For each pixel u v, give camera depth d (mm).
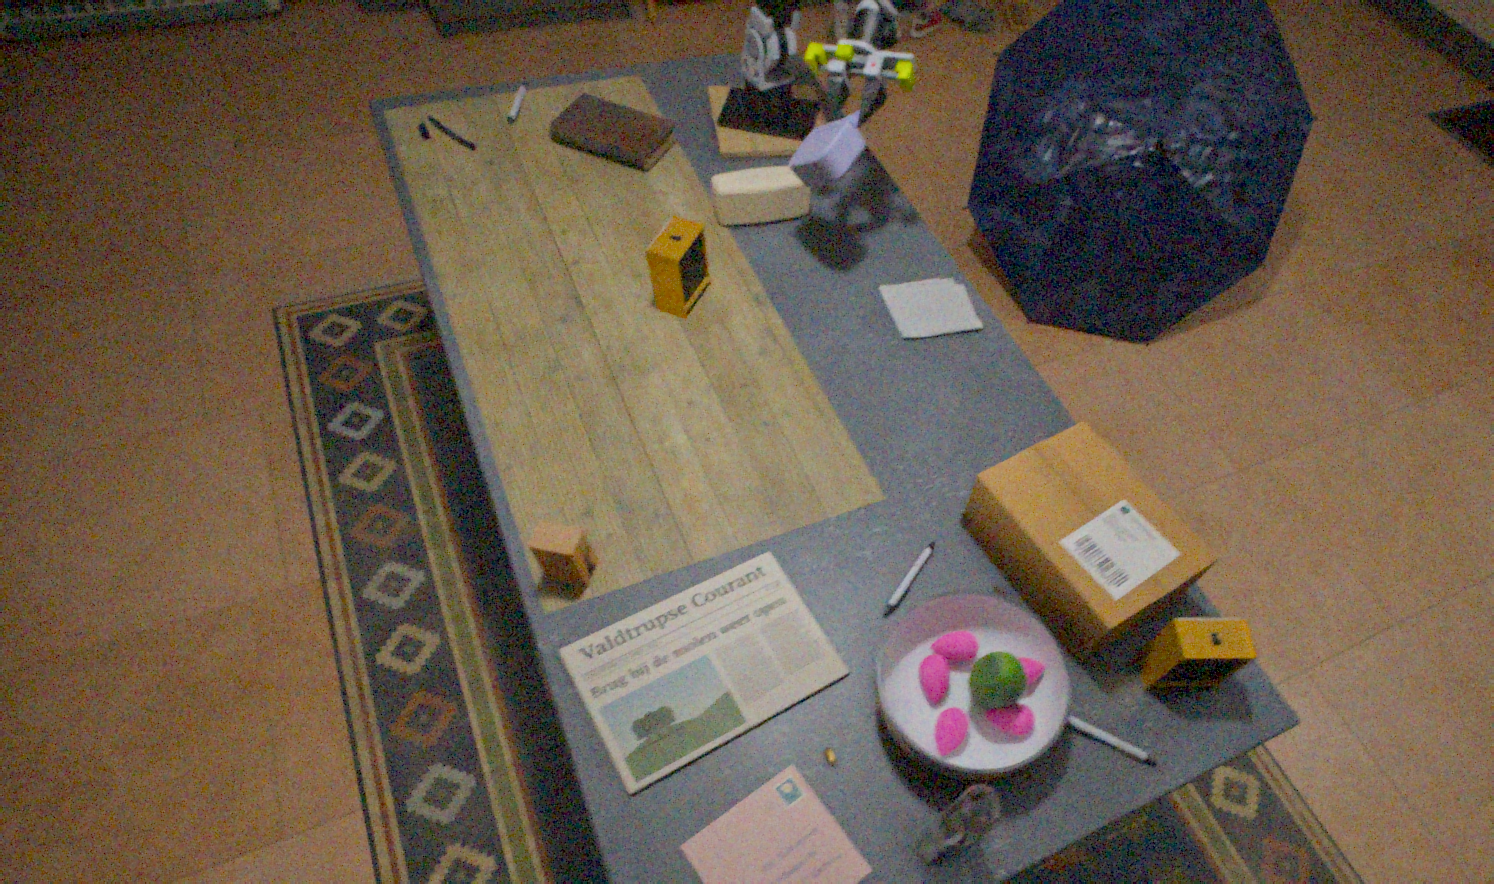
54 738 1478
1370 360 2444
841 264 1223
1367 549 2060
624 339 1093
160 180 2258
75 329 1960
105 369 1909
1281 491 2129
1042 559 868
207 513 1746
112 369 1912
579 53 2818
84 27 2526
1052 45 2027
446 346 1052
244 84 2520
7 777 1435
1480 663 1918
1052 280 2242
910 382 1113
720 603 895
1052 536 868
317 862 1421
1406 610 1974
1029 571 905
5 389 1850
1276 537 2046
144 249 2119
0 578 1620
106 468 1775
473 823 1478
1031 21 3253
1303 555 2026
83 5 2502
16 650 1551
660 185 1271
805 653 876
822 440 1041
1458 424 2341
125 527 1708
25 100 2367
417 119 1288
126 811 1429
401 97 1314
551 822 1494
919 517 996
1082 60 2002
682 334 1110
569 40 2853
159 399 1883
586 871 1458
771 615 895
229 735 1515
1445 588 2023
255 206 2247
